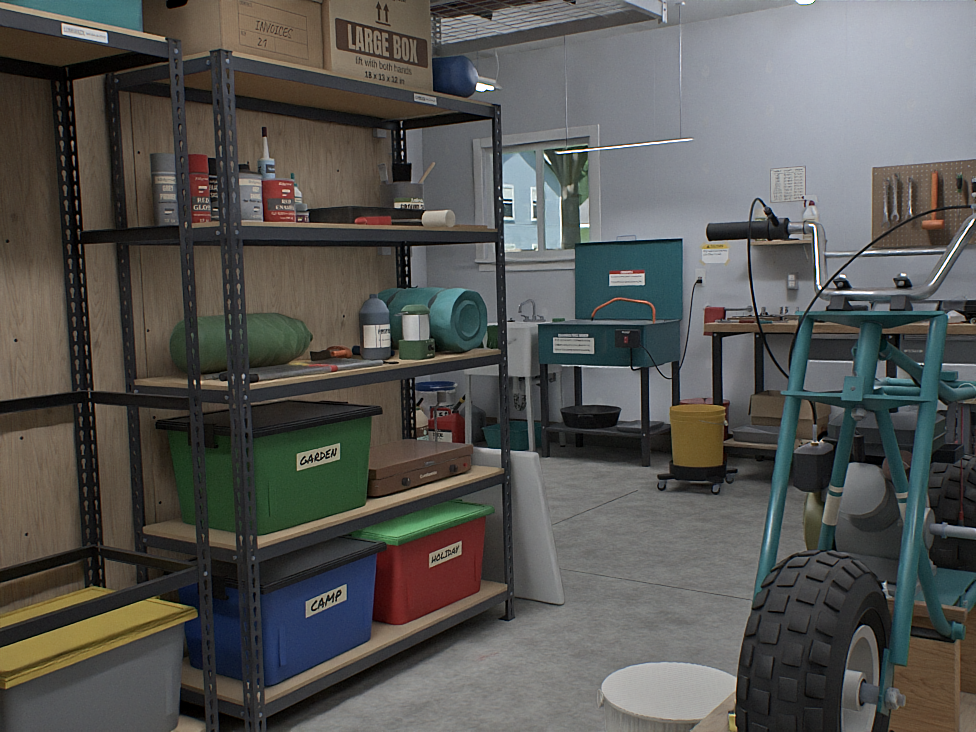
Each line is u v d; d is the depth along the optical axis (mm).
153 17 2808
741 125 6538
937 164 5896
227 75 2885
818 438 5966
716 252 6707
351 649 3146
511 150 7563
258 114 3332
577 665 3295
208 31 2703
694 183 6749
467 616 3527
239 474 2701
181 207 2509
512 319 7647
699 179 6727
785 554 4481
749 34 6458
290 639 2916
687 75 6709
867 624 1486
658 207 6907
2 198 2652
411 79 3289
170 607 2646
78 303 2805
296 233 2827
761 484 5905
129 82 2808
